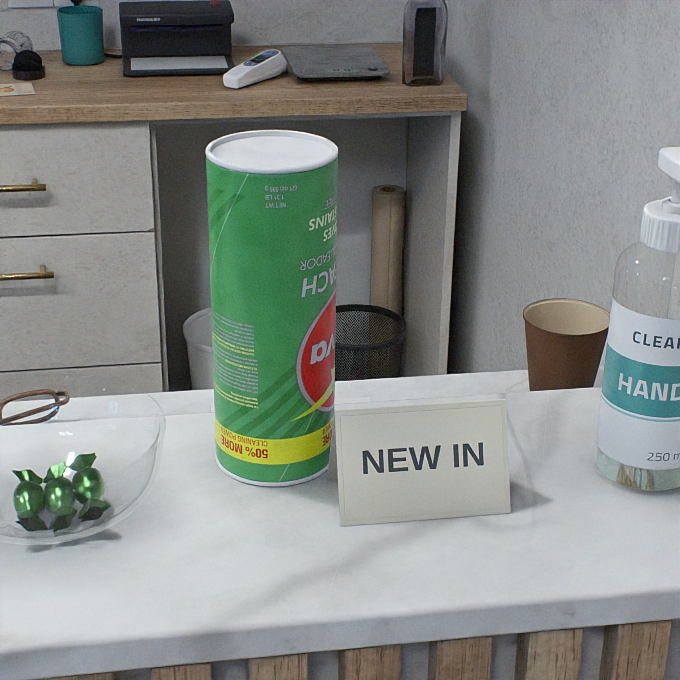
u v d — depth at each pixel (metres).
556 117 1.945
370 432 0.661
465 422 0.669
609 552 0.645
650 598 0.619
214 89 2.216
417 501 0.667
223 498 0.685
